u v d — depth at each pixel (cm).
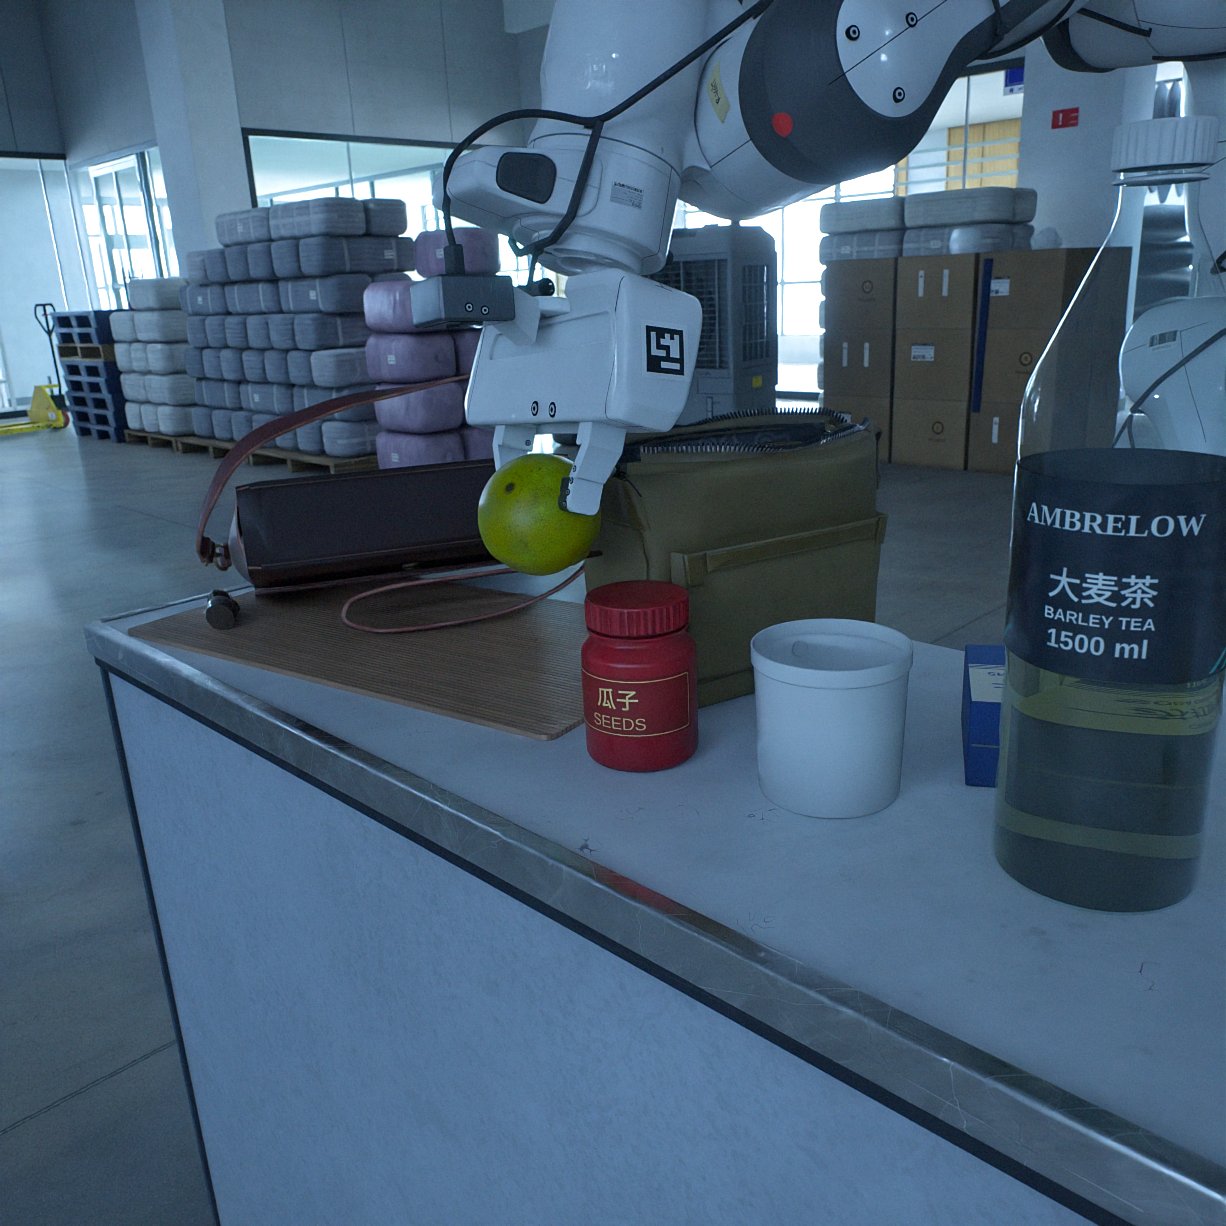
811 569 69.9
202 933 96.0
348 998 76.6
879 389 661.7
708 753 63.6
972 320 610.2
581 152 54.5
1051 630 43.8
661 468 63.3
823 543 69.5
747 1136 48.7
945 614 374.7
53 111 1171.9
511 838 54.5
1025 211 766.6
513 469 58.1
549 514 56.9
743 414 77.1
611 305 52.3
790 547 68.0
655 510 63.7
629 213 55.6
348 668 79.6
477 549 89.6
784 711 54.2
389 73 1080.2
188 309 827.6
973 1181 40.0
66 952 201.6
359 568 88.6
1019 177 815.4
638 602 59.6
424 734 68.2
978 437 623.6
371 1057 76.4
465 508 87.9
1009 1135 36.8
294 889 78.7
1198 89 81.3
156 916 104.1
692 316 52.6
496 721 68.7
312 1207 93.3
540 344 59.6
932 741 63.9
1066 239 802.5
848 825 54.6
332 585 93.0
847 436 68.8
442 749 65.9
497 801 58.9
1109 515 41.0
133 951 201.0
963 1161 40.1
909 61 51.5
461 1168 70.5
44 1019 182.9
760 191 59.4
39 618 419.7
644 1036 52.4
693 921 46.6
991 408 613.9
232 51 965.5
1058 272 569.0
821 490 68.1
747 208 62.3
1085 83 767.1
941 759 61.5
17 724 313.5
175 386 856.7
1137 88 766.2
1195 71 80.4
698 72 58.1
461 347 680.4
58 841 243.7
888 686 53.2
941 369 629.2
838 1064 42.5
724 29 53.2
